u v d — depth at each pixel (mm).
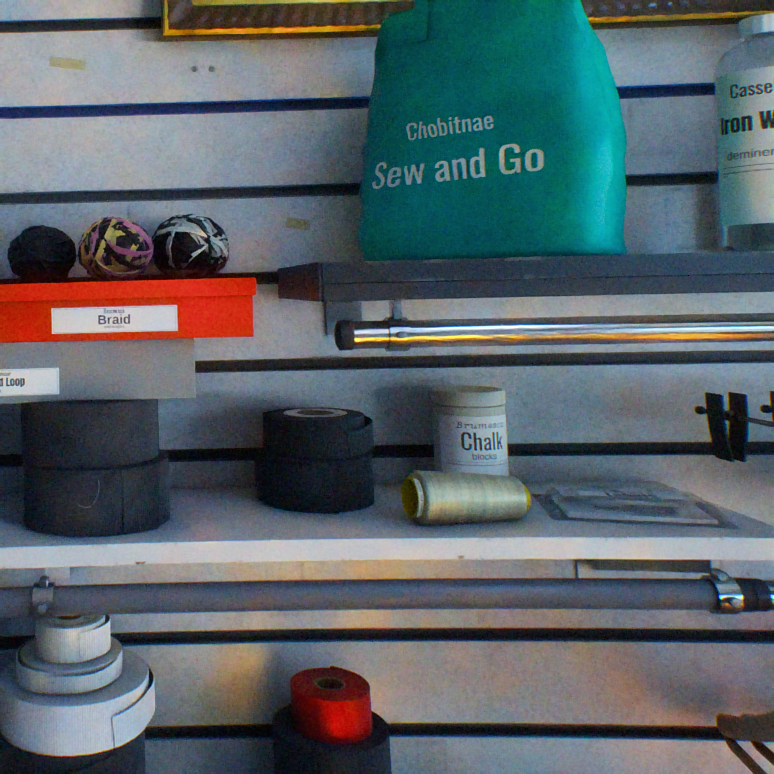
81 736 898
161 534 862
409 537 836
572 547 832
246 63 1081
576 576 1058
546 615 1057
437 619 1057
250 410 1067
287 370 1068
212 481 1064
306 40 1082
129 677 958
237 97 1080
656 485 1036
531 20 869
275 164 1077
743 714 1029
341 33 1053
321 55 1081
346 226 1073
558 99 835
